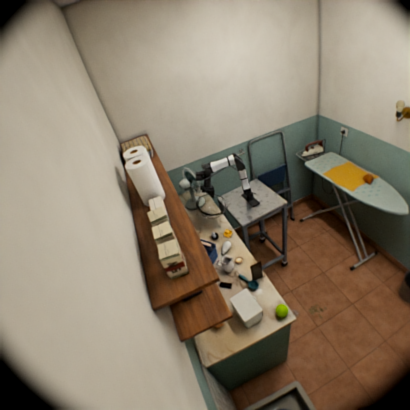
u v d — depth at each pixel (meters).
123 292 0.532
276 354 1.556
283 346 1.504
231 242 1.735
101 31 1.404
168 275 0.796
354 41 1.691
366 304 1.972
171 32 1.566
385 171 1.936
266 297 1.361
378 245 2.321
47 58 0.640
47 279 0.274
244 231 1.847
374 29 1.487
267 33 1.810
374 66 1.635
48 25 0.775
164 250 0.733
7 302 0.191
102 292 0.420
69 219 0.414
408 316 1.782
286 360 1.785
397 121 1.651
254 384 1.696
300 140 2.559
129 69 1.596
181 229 0.957
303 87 2.212
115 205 0.833
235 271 1.540
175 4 1.476
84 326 0.307
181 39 1.615
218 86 1.905
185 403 0.565
